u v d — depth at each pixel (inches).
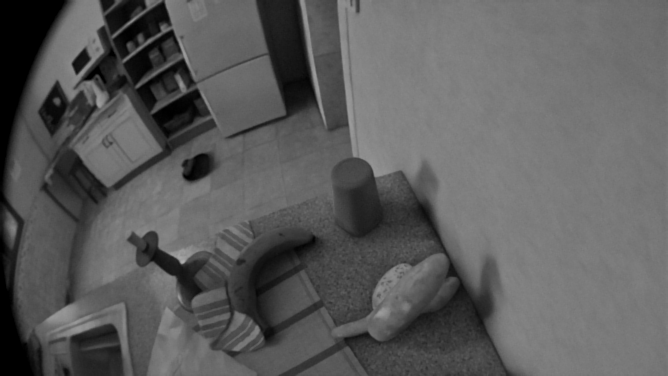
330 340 10.63
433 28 7.00
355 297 11.87
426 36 7.61
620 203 3.44
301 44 72.68
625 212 3.36
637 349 3.11
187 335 9.69
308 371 9.77
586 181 4.17
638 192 2.95
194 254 11.98
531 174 5.81
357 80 18.93
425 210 14.46
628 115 2.66
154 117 52.96
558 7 2.82
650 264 2.88
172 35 41.60
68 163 34.85
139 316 9.58
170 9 24.54
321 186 58.75
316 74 52.19
